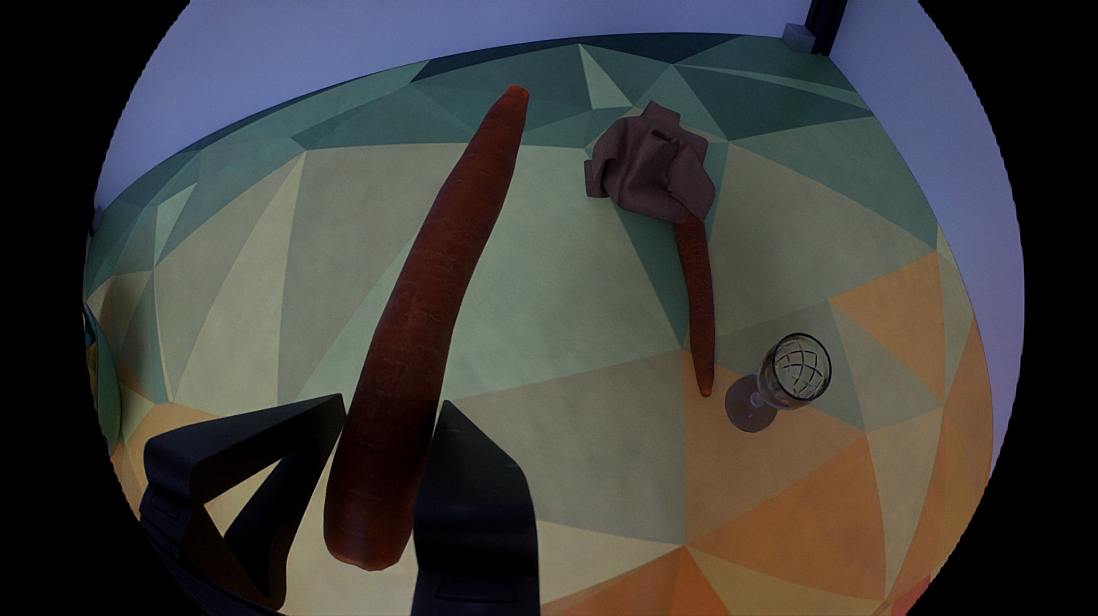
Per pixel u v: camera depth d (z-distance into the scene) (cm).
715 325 40.0
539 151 48.6
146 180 52.5
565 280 42.1
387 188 47.2
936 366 37.1
